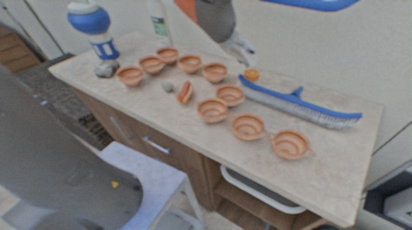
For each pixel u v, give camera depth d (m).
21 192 0.277
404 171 0.623
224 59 0.789
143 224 0.475
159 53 0.749
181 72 0.731
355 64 0.564
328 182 0.438
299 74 0.679
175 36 0.865
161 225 1.014
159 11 0.657
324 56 0.593
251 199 0.859
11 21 1.886
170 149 0.718
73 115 1.049
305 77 0.675
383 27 0.473
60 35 1.512
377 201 0.731
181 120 0.568
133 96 0.642
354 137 0.521
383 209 0.712
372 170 0.816
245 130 0.533
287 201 0.773
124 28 1.020
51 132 0.254
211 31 0.461
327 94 0.639
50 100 1.133
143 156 0.604
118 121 0.827
